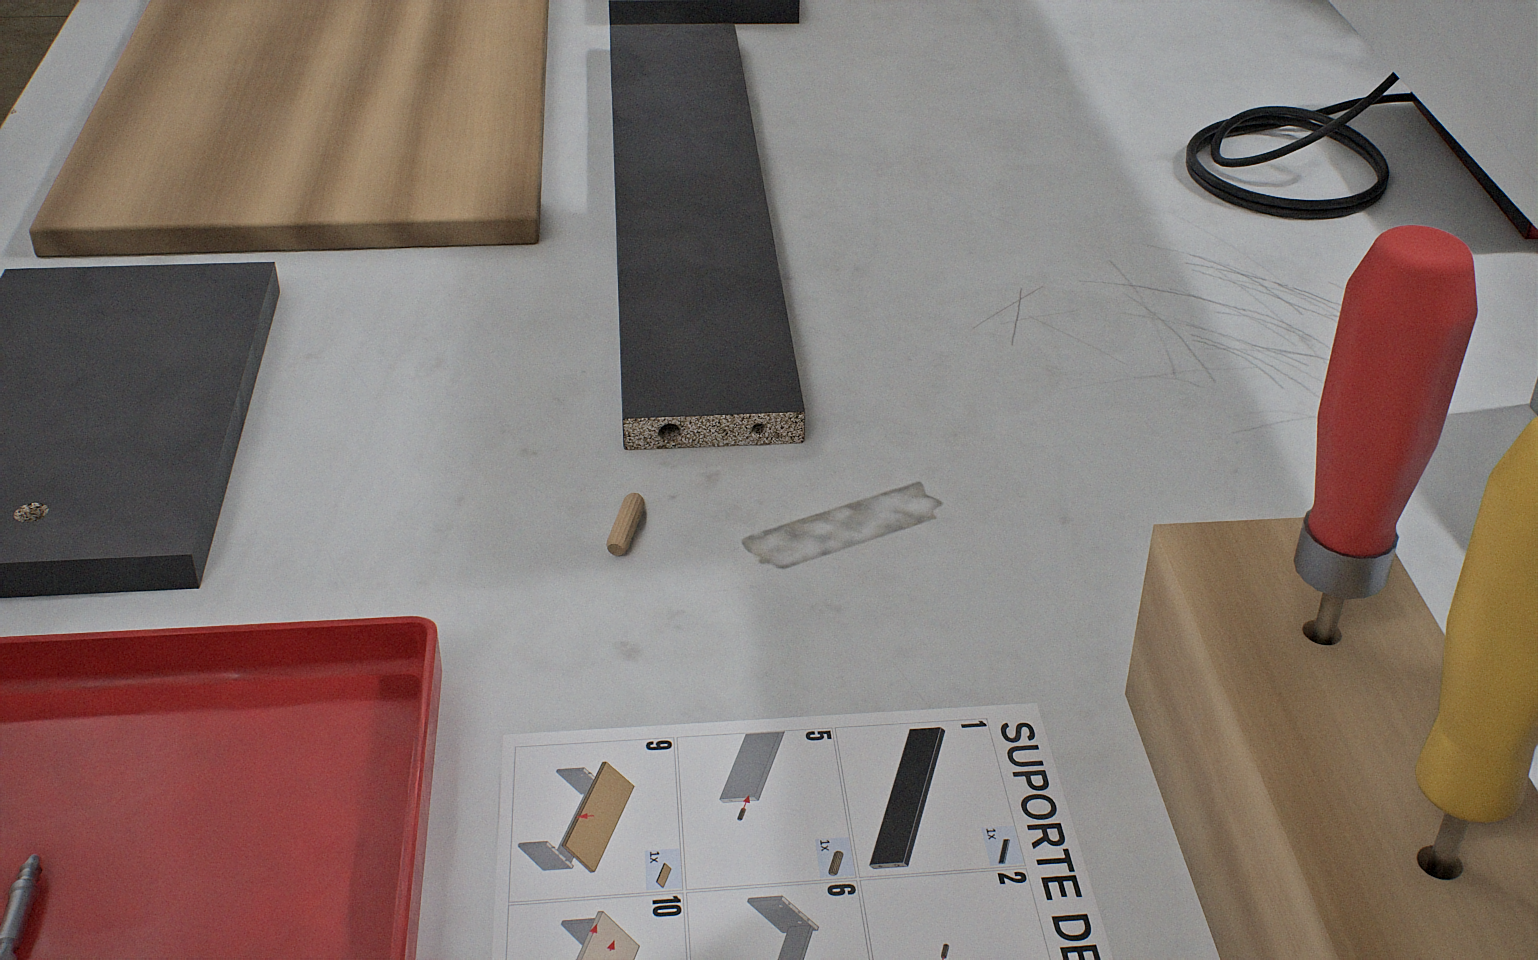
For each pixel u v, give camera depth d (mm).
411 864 482
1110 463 686
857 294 785
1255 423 713
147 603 598
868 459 682
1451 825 424
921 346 751
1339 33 1058
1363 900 422
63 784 526
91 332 707
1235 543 534
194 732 546
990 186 876
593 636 593
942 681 582
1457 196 887
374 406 699
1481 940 414
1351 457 451
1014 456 688
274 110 881
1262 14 1078
